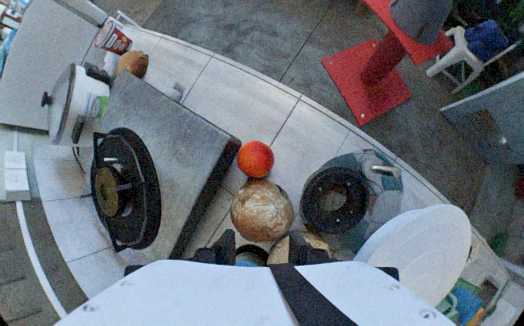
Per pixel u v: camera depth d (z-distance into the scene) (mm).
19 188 132
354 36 1036
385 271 59
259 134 298
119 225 248
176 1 1437
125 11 1711
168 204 227
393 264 164
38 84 255
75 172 393
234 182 300
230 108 313
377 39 996
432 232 155
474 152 737
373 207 247
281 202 240
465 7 395
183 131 229
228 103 314
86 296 140
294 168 282
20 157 174
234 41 1218
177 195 225
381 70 764
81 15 291
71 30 286
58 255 155
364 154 258
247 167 244
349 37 1043
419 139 895
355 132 266
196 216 257
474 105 511
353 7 1047
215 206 304
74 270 164
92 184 259
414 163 893
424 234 158
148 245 228
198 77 333
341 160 265
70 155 424
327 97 1052
